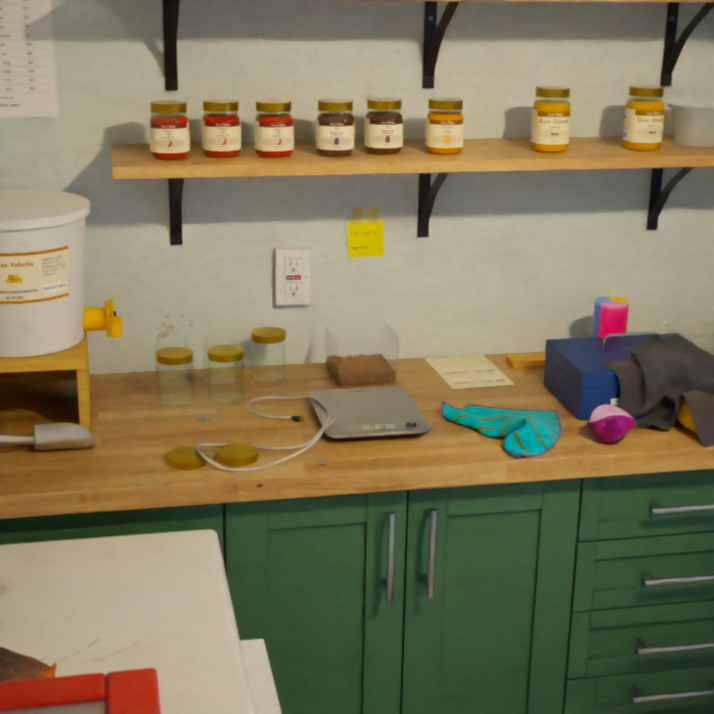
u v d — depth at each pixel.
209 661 1.661
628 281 2.704
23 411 2.333
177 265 2.499
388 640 2.262
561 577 2.291
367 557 2.199
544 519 2.245
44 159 2.383
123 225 2.452
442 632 2.289
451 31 2.456
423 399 2.426
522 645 2.332
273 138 2.264
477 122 2.525
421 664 2.293
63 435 2.191
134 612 1.776
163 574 1.881
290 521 2.147
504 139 2.525
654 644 2.391
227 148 2.266
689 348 2.402
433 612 2.262
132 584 1.851
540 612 2.307
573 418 2.344
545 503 2.234
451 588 2.262
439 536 2.214
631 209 2.651
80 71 2.344
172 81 2.378
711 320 2.774
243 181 2.470
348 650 2.262
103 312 2.280
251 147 2.386
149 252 2.479
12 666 1.475
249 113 2.430
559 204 2.616
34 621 1.750
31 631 1.725
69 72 2.341
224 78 2.400
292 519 2.147
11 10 2.285
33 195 2.272
